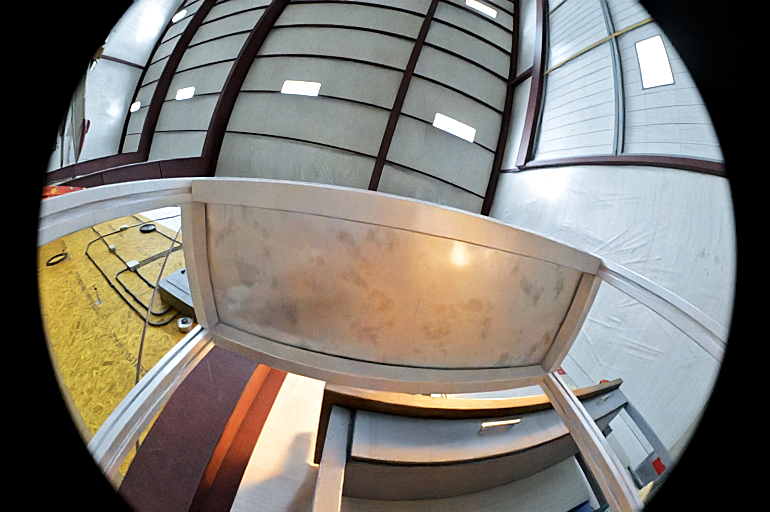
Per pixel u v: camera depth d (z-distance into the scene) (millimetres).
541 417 446
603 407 444
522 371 354
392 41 4572
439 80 4970
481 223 241
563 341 323
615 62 968
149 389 126
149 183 134
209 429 278
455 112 5216
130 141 4174
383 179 5648
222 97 4105
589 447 151
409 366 357
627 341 1174
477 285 308
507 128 5064
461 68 4826
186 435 224
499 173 5392
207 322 292
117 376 297
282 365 313
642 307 1077
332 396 407
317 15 4071
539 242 248
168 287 900
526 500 445
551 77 2914
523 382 341
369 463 303
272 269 298
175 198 189
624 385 990
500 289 311
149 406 115
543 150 3479
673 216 699
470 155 5531
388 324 327
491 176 5594
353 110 5155
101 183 1190
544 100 3310
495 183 5459
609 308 1588
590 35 1227
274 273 300
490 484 452
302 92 4503
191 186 217
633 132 1157
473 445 361
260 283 306
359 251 290
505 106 5058
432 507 488
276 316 324
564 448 426
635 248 1304
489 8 3951
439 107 5175
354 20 4258
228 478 312
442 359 353
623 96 1122
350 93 5014
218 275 302
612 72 1157
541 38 2700
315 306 317
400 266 297
